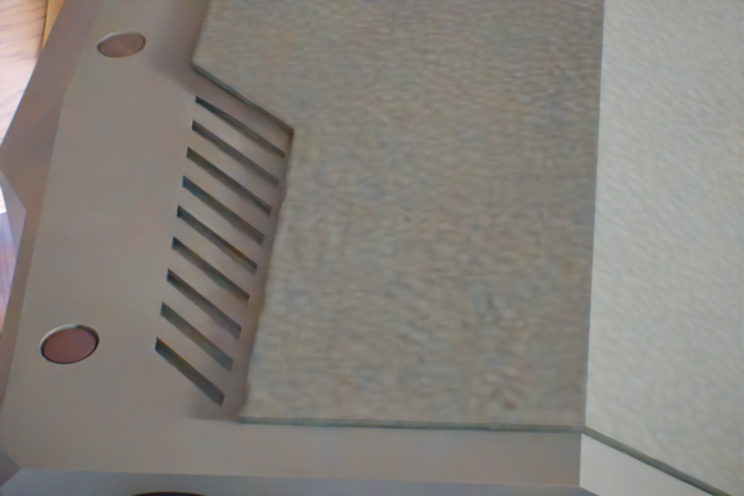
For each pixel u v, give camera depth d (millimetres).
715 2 196
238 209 166
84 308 157
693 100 180
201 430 145
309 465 141
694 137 176
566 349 148
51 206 168
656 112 176
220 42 184
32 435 146
